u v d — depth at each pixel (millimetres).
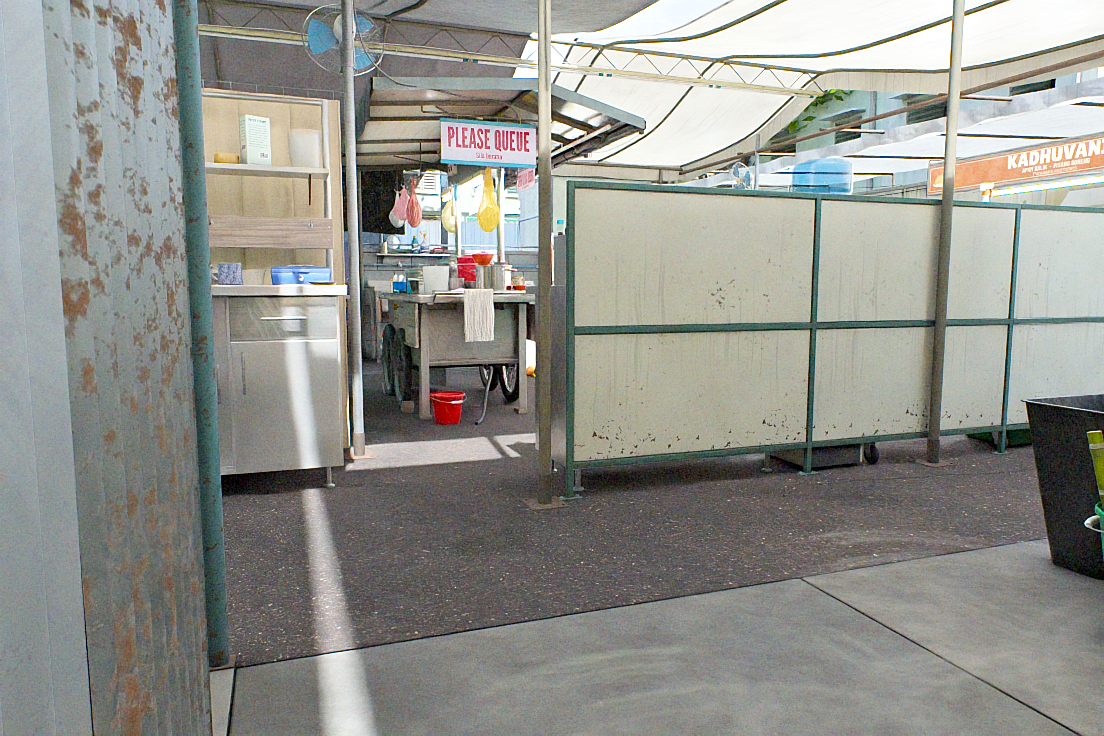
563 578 2161
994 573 2198
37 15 436
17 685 388
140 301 734
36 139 437
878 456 3525
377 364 8109
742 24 4784
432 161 6526
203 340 1563
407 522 2675
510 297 4641
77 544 474
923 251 3469
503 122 4817
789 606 1971
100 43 630
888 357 3463
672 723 1443
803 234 3231
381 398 5654
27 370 391
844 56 5649
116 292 653
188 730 937
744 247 3137
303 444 3026
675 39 5368
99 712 543
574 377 2934
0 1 374
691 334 3093
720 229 3088
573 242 2866
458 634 1813
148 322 800
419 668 1651
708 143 8717
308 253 3614
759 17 4628
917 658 1695
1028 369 3782
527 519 2709
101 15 630
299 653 1719
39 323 441
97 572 538
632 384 3024
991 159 7005
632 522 2675
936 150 9020
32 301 436
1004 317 3688
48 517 450
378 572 2207
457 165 5602
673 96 7520
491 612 1935
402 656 1705
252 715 1470
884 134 7657
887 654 1714
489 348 4927
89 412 527
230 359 2920
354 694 1546
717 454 3189
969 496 3006
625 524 2652
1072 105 6745
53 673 457
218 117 3393
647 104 7580
